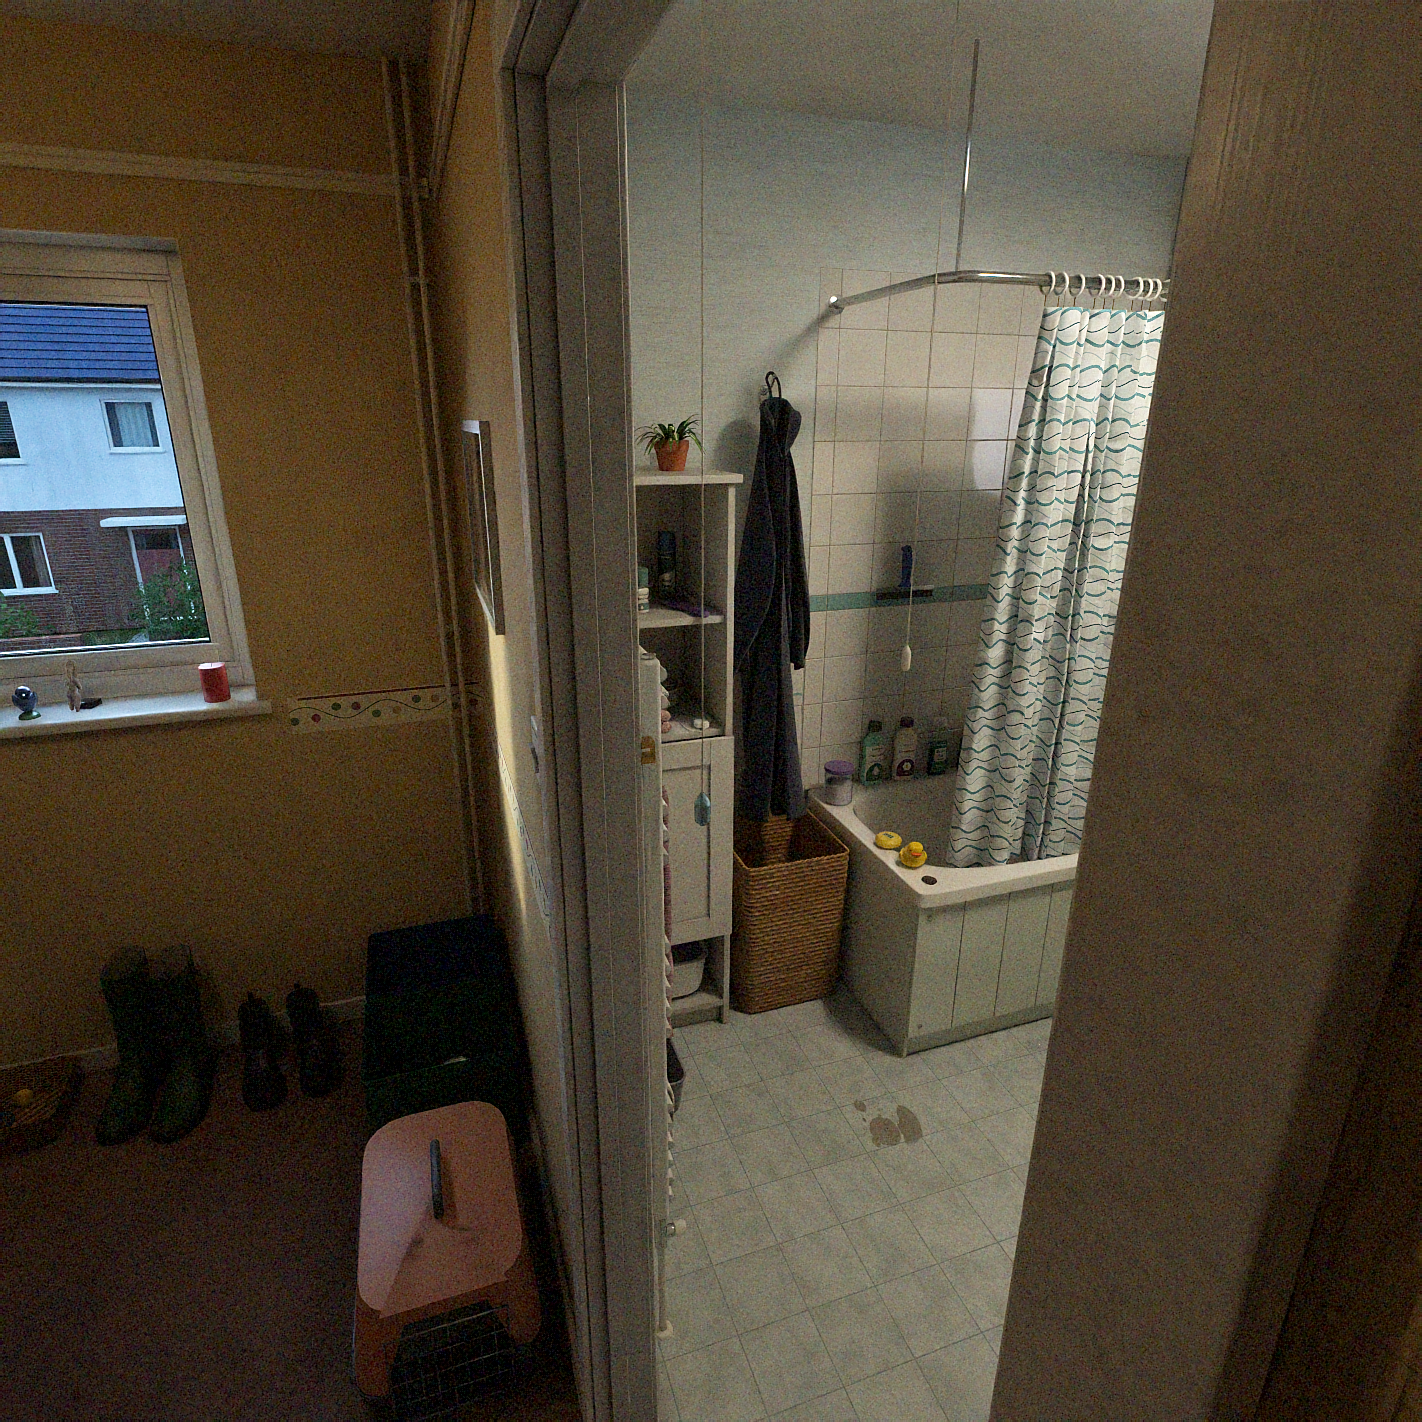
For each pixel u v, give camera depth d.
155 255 1.943
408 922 2.482
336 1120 2.147
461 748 2.376
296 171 1.845
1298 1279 0.157
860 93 2.031
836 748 2.784
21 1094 2.167
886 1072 2.307
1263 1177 0.145
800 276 2.286
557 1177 1.646
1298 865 0.134
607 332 0.913
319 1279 1.752
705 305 2.229
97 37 1.691
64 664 2.146
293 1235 1.845
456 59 1.191
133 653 2.187
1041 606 2.188
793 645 2.455
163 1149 2.061
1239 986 0.146
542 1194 1.885
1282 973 0.138
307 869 2.337
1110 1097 0.178
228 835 2.241
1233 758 0.143
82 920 2.186
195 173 1.796
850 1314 1.685
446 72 1.291
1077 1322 0.196
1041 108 2.127
